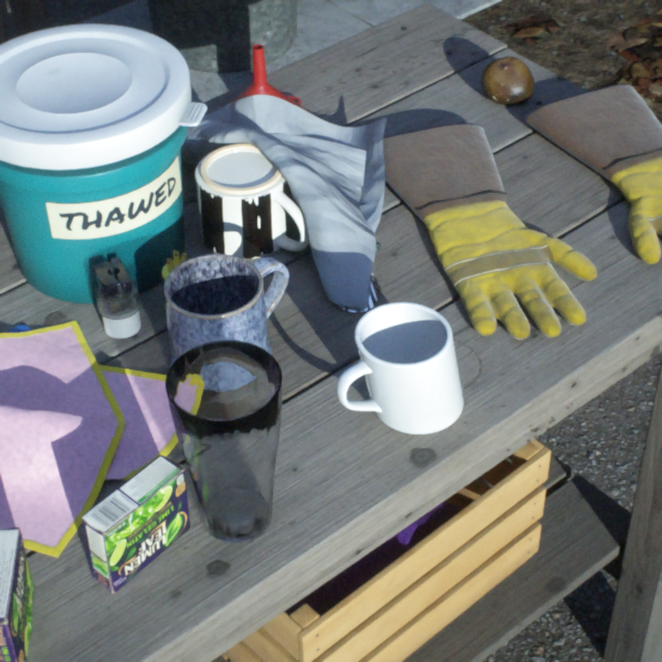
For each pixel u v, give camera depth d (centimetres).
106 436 115.9
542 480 167.1
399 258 136.4
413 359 122.2
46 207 123.8
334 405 121.0
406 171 143.6
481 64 163.7
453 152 145.7
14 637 97.7
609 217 140.7
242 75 312.9
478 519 160.1
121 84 124.8
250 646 158.1
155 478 105.4
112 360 126.0
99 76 125.9
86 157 118.2
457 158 145.0
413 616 161.0
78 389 122.4
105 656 101.8
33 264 130.7
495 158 149.0
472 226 136.8
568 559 178.3
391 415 116.8
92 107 122.0
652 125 149.4
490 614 172.0
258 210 133.0
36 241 127.7
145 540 105.8
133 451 116.8
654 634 184.6
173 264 126.9
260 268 122.4
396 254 136.8
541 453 164.1
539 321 127.0
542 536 181.2
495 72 155.0
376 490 113.5
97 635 103.2
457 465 117.6
